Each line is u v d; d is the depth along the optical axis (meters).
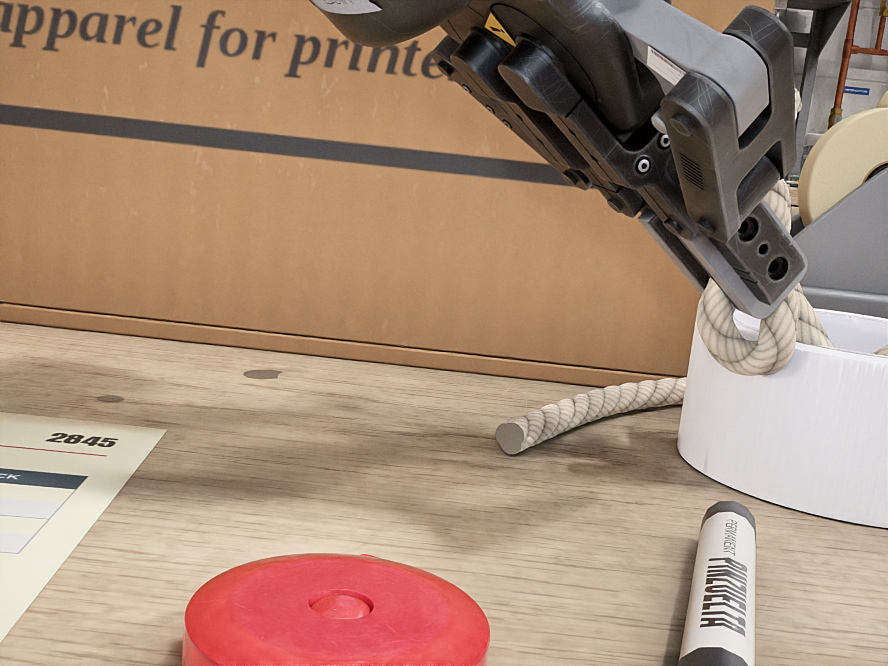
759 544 0.265
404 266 0.409
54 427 0.294
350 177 0.403
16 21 0.396
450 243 0.407
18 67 0.399
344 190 0.404
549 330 0.413
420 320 0.413
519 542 0.249
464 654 0.165
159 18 0.394
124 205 0.408
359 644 0.162
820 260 0.686
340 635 0.164
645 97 0.228
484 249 0.407
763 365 0.285
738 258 0.264
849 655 0.210
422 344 0.415
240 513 0.249
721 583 0.206
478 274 0.409
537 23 0.216
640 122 0.235
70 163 0.406
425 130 0.399
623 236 0.405
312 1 0.224
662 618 0.217
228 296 0.414
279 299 0.413
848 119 0.691
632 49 0.209
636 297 0.409
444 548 0.241
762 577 0.244
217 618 0.167
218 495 0.259
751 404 0.300
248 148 0.402
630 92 0.222
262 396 0.352
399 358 0.416
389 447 0.311
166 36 0.396
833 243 0.683
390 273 0.410
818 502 0.290
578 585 0.229
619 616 0.216
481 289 0.410
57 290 0.415
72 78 0.400
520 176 0.401
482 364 0.416
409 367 0.417
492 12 0.230
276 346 0.417
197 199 0.407
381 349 0.416
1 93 0.401
